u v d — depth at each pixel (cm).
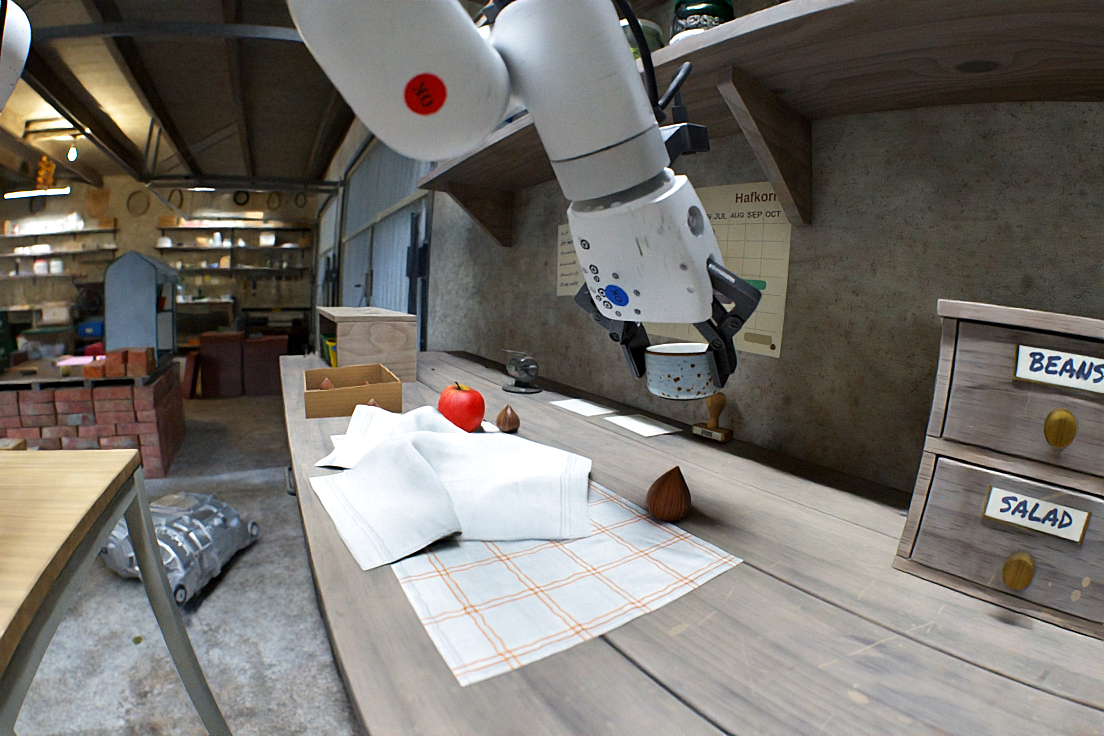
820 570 31.3
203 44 211.1
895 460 48.7
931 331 44.9
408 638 22.7
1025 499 22.1
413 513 34.8
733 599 28.4
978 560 24.5
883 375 50.1
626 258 31.8
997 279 37.8
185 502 127.0
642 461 55.9
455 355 136.1
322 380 78.6
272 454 248.8
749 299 30.7
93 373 157.3
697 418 75.1
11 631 9.4
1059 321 20.1
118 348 175.4
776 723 17.4
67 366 150.6
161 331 238.1
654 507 39.4
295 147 477.3
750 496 46.0
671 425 73.3
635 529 38.4
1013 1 18.6
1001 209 36.4
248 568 137.2
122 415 170.0
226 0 154.2
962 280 41.3
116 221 459.1
